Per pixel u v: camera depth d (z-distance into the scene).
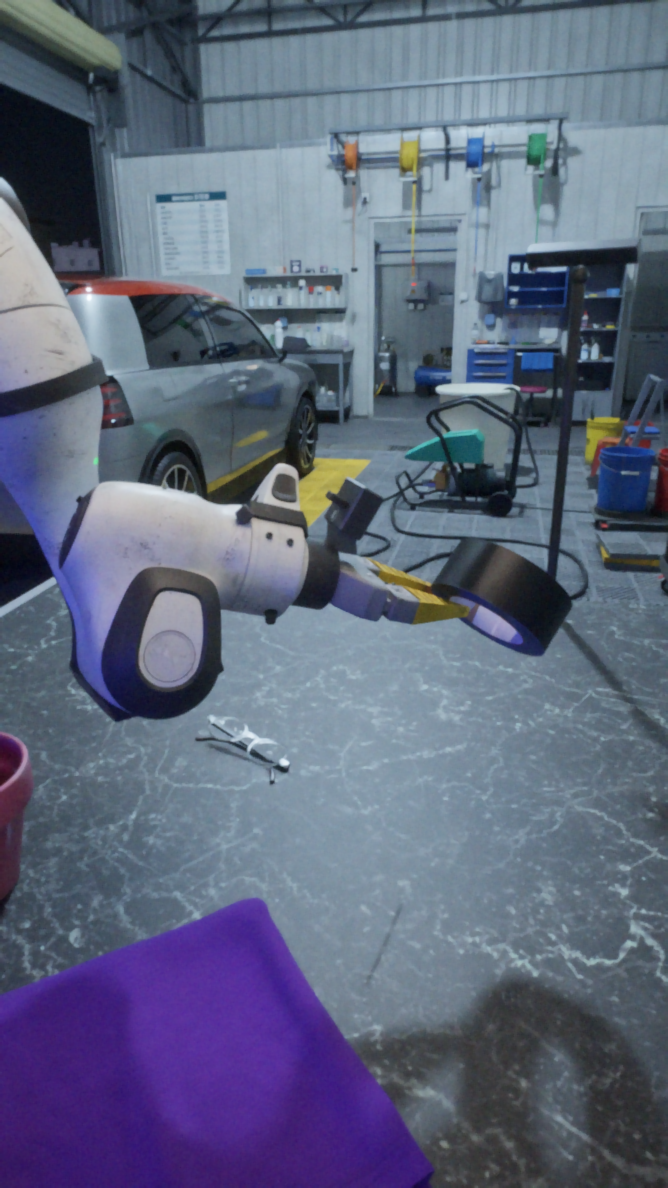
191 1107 0.491
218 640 0.564
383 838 0.756
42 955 0.623
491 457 5.758
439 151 8.050
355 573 0.622
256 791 0.834
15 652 1.187
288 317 9.000
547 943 0.628
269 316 9.046
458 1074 0.522
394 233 11.193
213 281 9.051
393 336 11.625
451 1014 0.566
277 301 8.807
